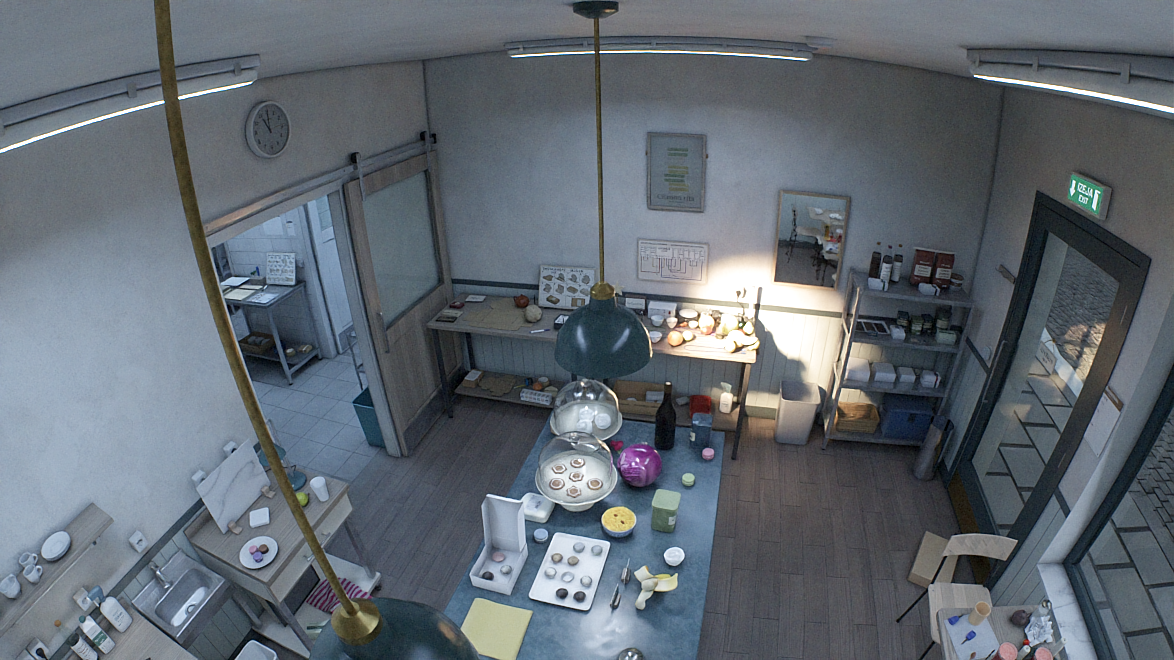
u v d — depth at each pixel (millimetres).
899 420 3639
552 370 4663
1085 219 1871
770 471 3751
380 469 3877
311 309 5148
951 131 2917
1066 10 396
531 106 3656
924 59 1904
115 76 731
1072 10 386
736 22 1403
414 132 3745
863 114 3068
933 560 2729
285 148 2481
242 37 792
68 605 1324
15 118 554
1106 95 570
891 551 2949
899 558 2887
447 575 3018
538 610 1456
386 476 3810
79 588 1396
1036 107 2271
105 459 1615
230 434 2360
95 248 1531
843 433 3840
